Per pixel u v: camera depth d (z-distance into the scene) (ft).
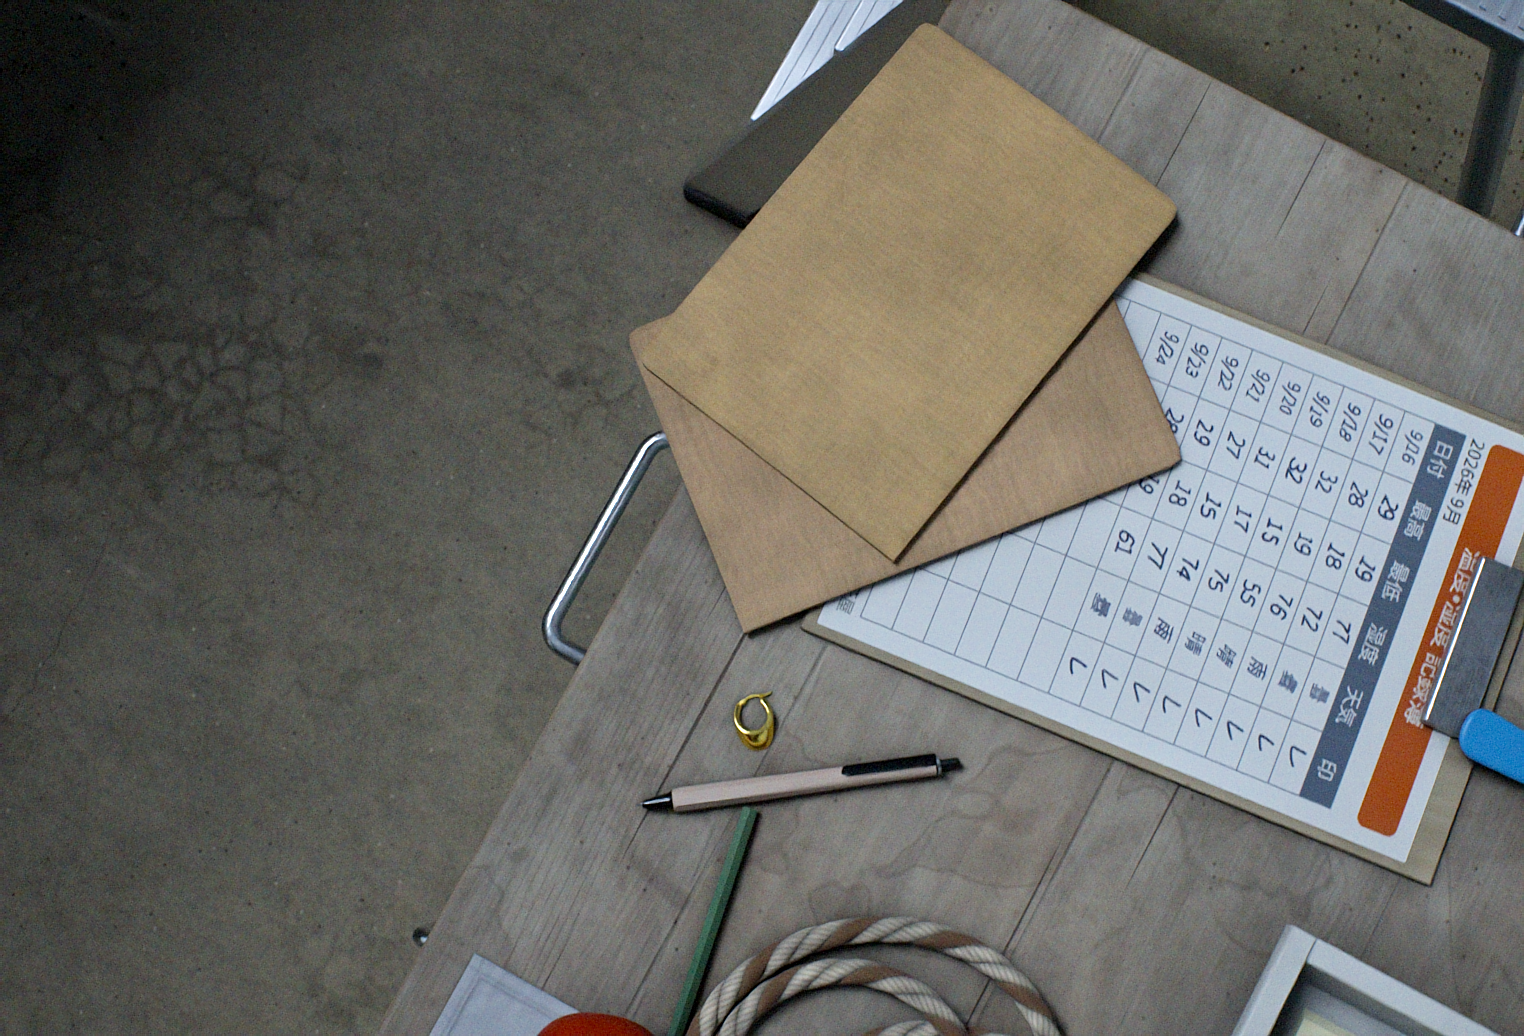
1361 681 2.758
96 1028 5.419
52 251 5.761
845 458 2.785
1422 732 2.746
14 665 5.575
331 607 5.597
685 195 5.734
